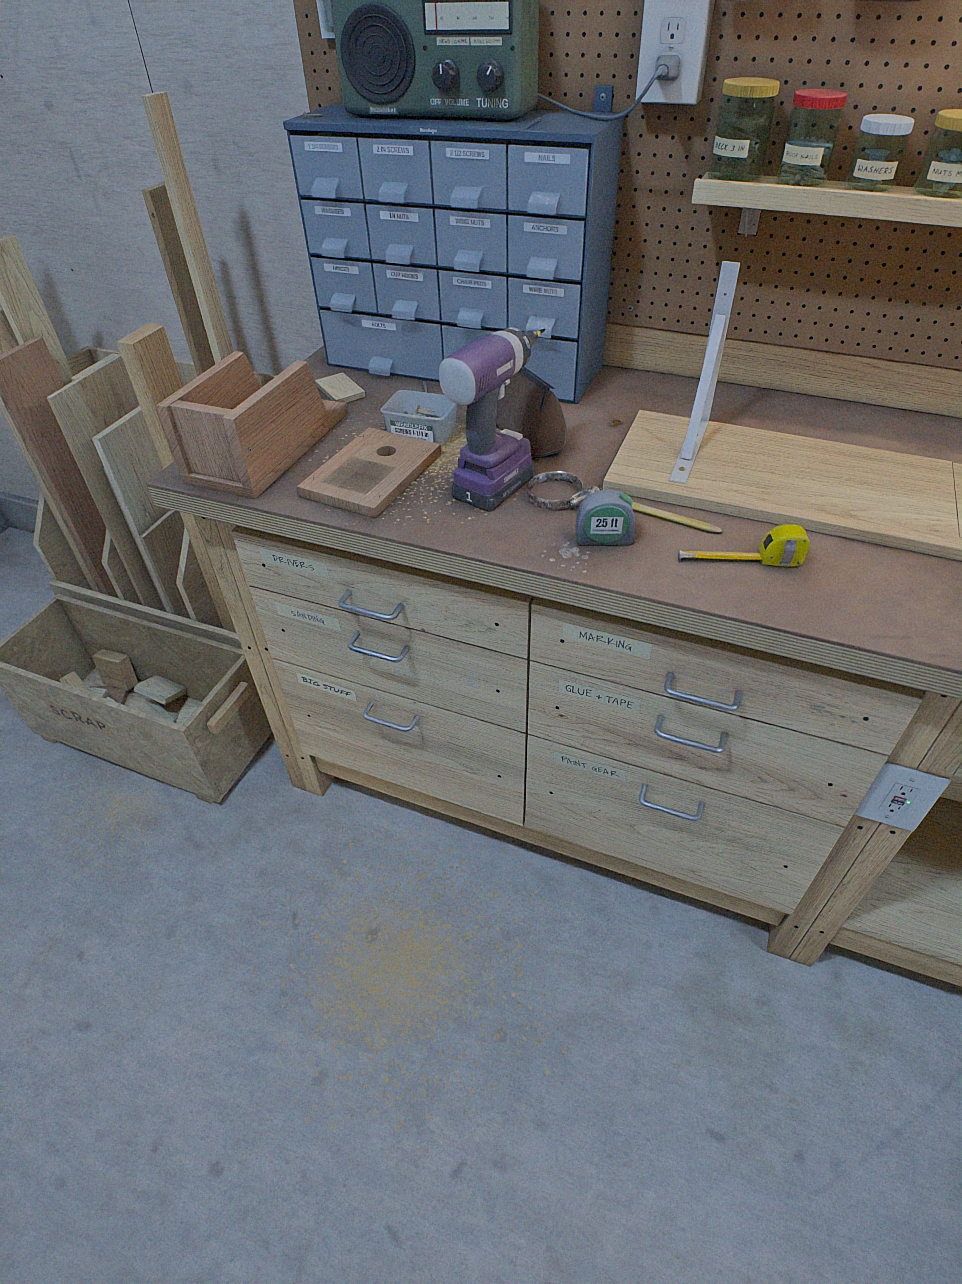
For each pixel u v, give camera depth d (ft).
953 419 4.081
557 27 3.575
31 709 6.072
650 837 4.434
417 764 4.899
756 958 4.919
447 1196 4.042
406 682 4.318
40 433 5.456
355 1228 3.950
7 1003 4.849
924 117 3.278
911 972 4.811
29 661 6.177
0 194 5.662
